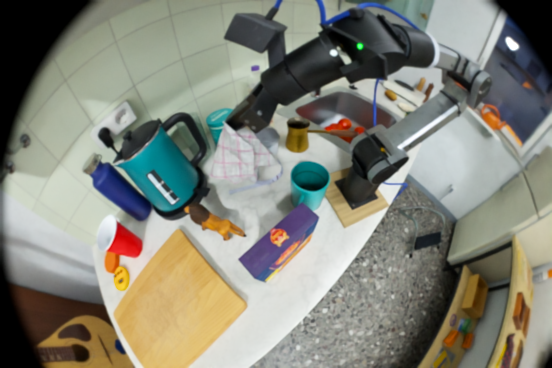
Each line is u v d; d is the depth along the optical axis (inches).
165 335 9.33
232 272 13.13
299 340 38.17
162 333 9.36
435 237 46.80
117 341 10.80
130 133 8.02
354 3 12.92
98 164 7.36
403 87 29.16
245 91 20.36
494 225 26.19
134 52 5.74
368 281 45.51
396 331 37.83
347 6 14.59
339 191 16.25
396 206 57.21
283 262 11.39
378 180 11.58
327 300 43.31
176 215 14.35
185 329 9.90
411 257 47.43
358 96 27.46
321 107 28.18
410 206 57.43
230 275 13.01
